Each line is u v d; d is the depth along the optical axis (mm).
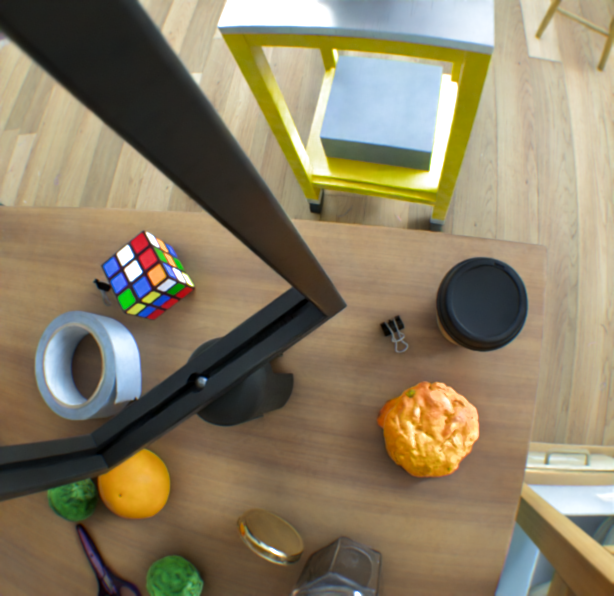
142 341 447
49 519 434
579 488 586
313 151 1081
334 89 990
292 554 330
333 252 423
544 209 1149
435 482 365
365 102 968
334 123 973
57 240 497
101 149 1507
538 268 379
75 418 399
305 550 375
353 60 996
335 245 424
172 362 436
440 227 1142
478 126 1233
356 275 414
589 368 1045
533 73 1226
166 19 1579
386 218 1240
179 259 455
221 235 450
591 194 1124
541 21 1251
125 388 409
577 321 1076
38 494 443
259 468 399
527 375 365
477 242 396
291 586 371
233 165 86
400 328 391
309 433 396
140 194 1427
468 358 379
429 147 917
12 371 479
